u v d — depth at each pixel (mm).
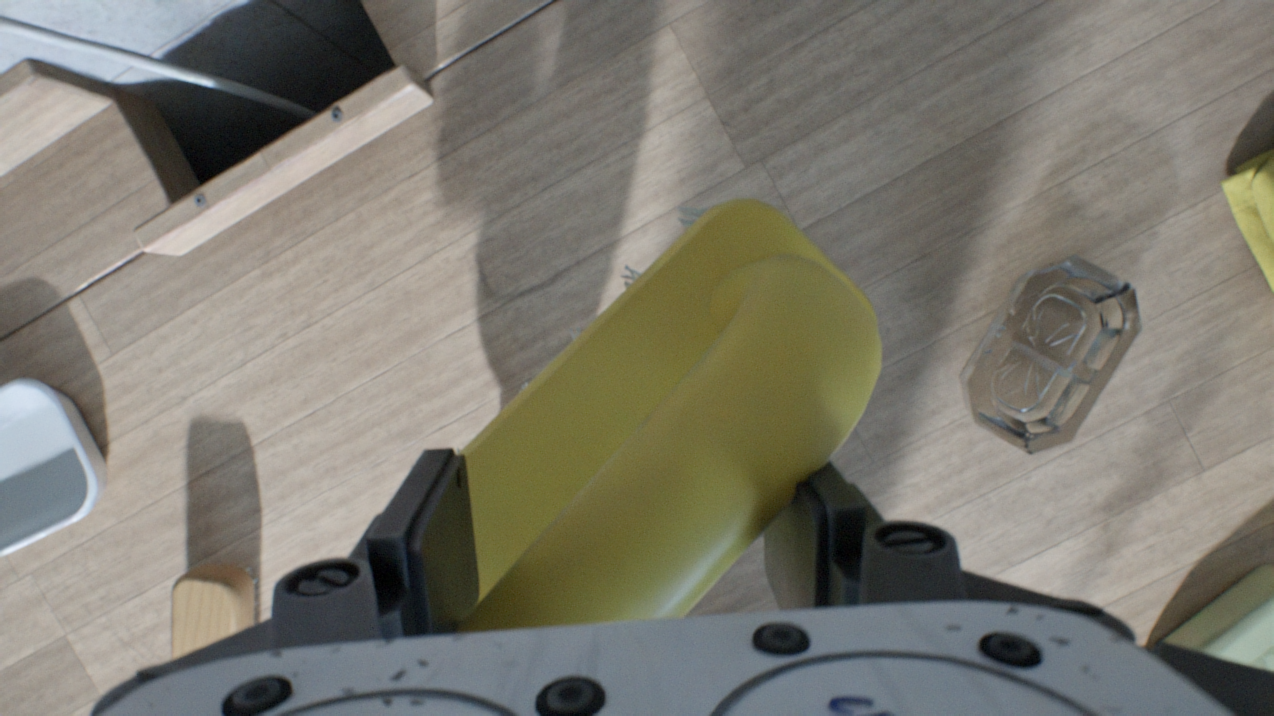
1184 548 386
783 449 119
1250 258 372
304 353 408
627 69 385
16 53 349
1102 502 387
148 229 378
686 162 387
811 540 114
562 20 385
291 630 89
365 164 398
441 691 63
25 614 433
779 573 139
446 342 403
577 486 166
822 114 380
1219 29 364
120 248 411
